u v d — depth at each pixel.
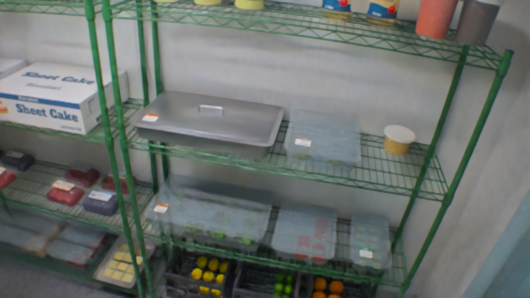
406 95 1.380
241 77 1.470
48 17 1.465
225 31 1.375
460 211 1.624
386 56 1.313
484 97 1.318
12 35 1.545
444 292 1.648
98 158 1.859
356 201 1.702
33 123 1.329
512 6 1.125
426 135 1.454
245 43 1.388
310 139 1.262
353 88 1.408
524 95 1.236
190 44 1.429
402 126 1.394
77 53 1.539
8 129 1.878
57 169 1.970
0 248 2.139
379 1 0.992
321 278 1.918
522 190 1.166
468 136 1.418
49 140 1.860
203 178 1.795
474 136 1.040
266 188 1.756
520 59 1.212
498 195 1.325
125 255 2.019
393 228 1.712
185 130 1.253
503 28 1.170
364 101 1.428
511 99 1.298
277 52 1.386
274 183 1.731
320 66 1.385
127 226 1.563
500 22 1.161
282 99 1.490
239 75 1.466
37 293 1.910
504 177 1.302
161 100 1.430
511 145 1.285
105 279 1.871
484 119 1.002
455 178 1.134
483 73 1.270
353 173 1.621
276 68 1.422
